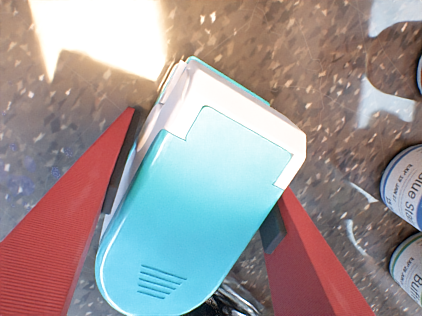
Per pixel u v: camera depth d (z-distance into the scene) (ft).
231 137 0.200
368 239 0.425
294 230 0.212
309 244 0.200
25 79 0.264
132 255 0.218
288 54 0.304
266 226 0.238
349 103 0.339
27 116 0.275
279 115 0.238
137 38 0.271
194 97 0.186
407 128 0.368
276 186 0.223
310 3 0.291
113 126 0.228
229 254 0.236
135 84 0.285
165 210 0.210
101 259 0.215
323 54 0.312
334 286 0.174
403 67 0.337
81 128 0.289
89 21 0.258
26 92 0.267
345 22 0.304
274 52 0.301
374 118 0.353
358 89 0.335
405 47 0.328
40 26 0.251
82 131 0.290
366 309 0.168
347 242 0.418
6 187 0.294
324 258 0.194
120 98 0.286
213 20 0.278
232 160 0.207
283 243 0.220
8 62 0.256
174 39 0.277
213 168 0.206
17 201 0.302
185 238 0.222
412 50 0.331
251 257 0.392
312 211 0.385
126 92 0.285
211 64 0.292
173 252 0.224
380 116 0.354
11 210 0.304
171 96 0.220
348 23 0.305
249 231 0.232
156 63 0.282
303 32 0.299
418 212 0.329
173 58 0.283
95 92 0.280
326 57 0.314
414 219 0.340
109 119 0.291
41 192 0.303
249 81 0.306
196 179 0.206
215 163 0.205
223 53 0.291
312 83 0.321
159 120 0.221
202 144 0.198
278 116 0.226
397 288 0.480
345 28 0.307
